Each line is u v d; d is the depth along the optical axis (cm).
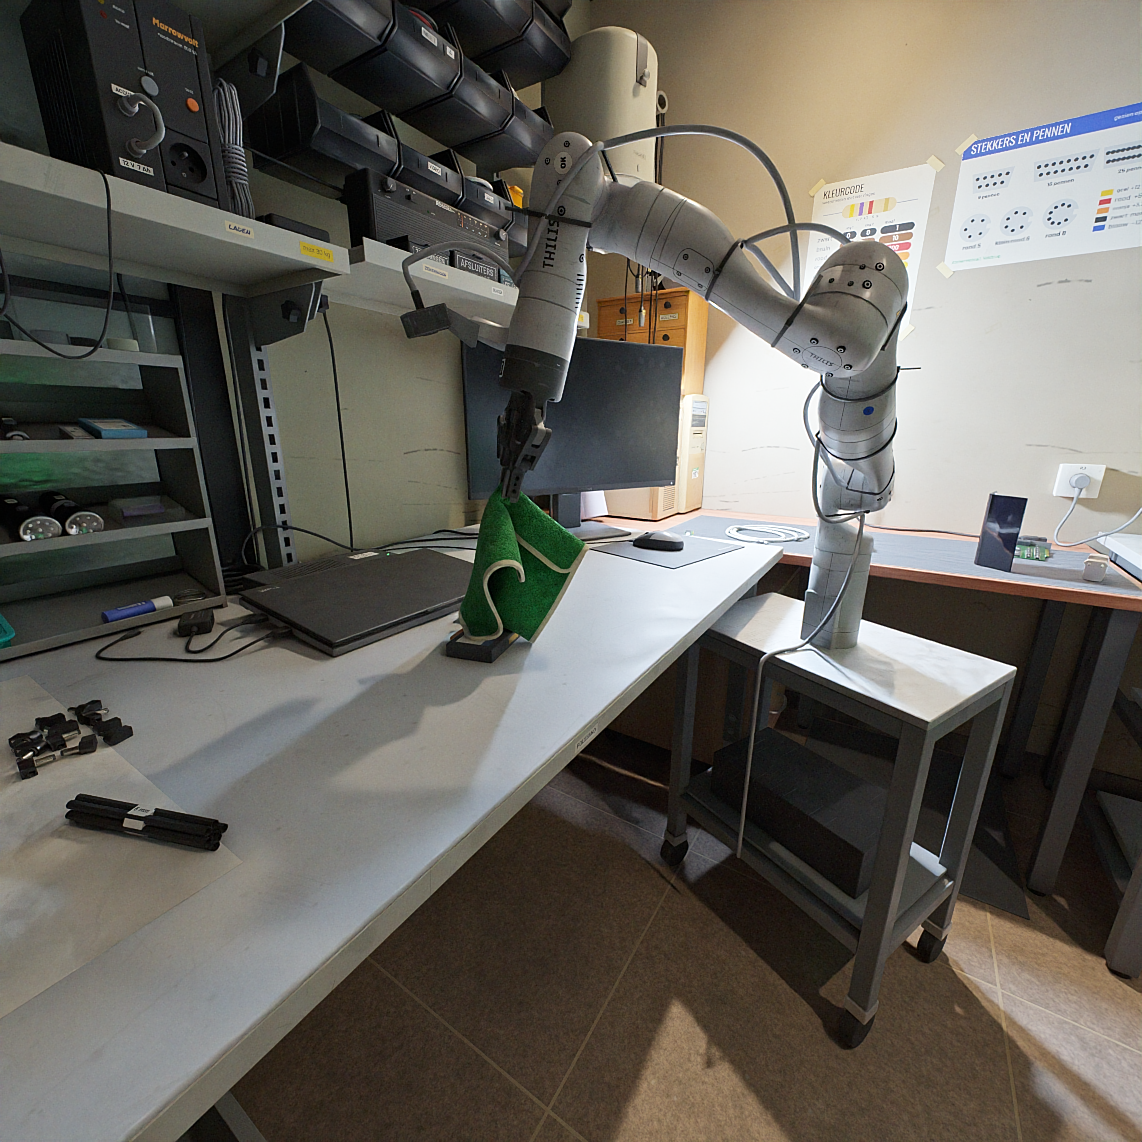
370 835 36.9
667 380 136.7
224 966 27.9
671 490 171.1
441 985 96.4
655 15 165.1
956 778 152.9
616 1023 90.4
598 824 135.4
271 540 103.8
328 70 93.4
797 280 55.5
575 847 128.0
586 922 108.8
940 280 142.4
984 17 126.9
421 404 141.0
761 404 174.2
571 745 48.6
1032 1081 82.7
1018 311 135.4
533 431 56.1
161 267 79.6
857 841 88.7
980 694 78.0
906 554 125.3
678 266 53.1
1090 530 137.4
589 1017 91.3
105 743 47.3
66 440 63.7
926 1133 76.5
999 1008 93.0
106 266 74.5
